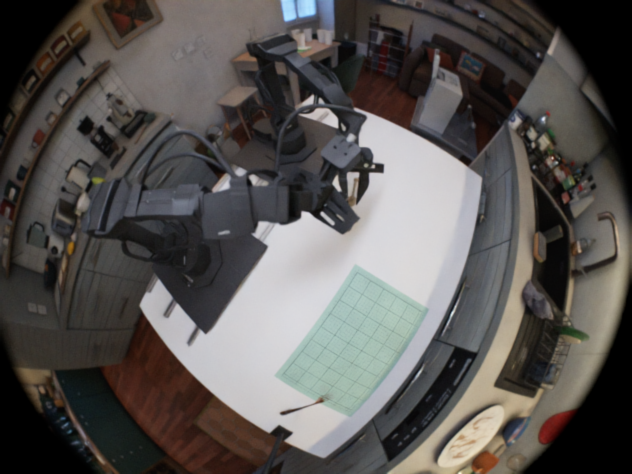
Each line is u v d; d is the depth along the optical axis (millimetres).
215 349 515
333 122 784
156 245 379
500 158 616
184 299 554
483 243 593
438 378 400
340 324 516
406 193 636
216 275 574
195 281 563
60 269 468
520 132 476
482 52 1093
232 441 822
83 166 643
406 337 477
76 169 526
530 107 345
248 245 598
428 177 651
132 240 304
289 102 1772
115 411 630
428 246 566
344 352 485
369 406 410
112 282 839
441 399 313
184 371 1077
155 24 431
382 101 1837
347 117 376
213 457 709
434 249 560
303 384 459
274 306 553
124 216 192
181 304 548
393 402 496
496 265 449
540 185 400
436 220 592
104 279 766
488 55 1052
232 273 572
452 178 641
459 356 386
